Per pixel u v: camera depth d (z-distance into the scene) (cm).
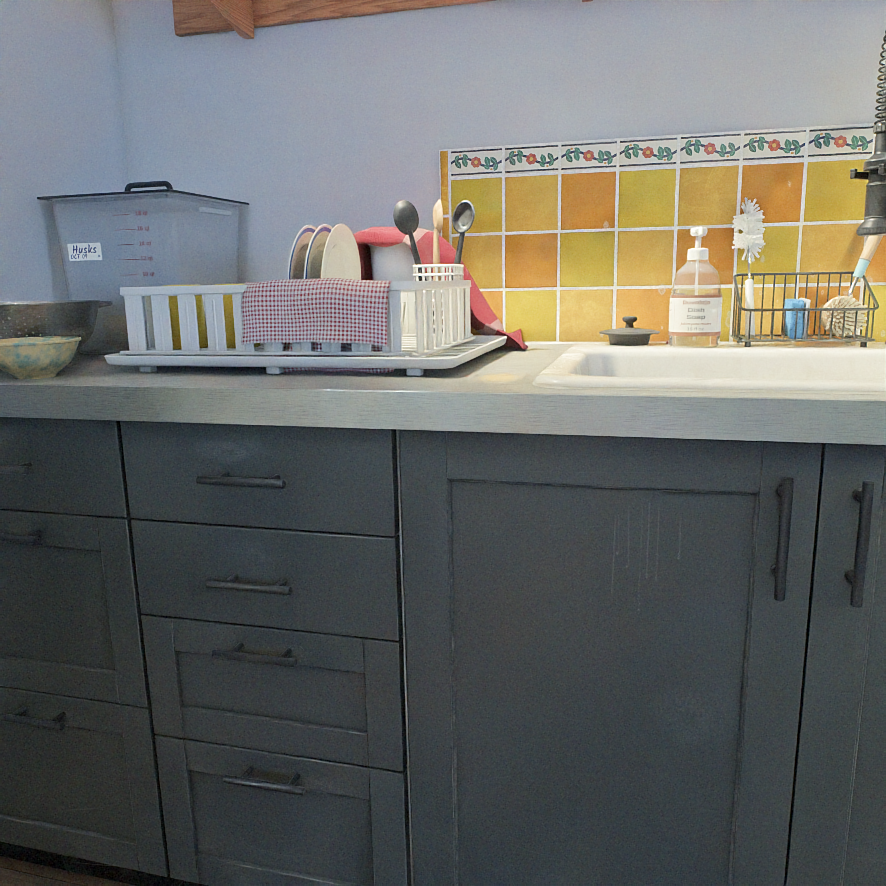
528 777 104.8
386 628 105.0
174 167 172.0
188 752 118.5
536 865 107.4
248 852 120.5
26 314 123.0
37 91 148.6
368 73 156.7
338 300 108.6
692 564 93.1
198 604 112.2
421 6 149.8
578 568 96.9
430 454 98.2
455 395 93.1
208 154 169.2
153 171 173.5
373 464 100.5
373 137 159.2
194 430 106.4
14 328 123.3
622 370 131.6
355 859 115.4
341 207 163.9
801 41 136.1
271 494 105.3
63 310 126.4
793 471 87.3
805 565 89.0
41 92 149.6
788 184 140.3
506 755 105.0
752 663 93.0
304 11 155.4
